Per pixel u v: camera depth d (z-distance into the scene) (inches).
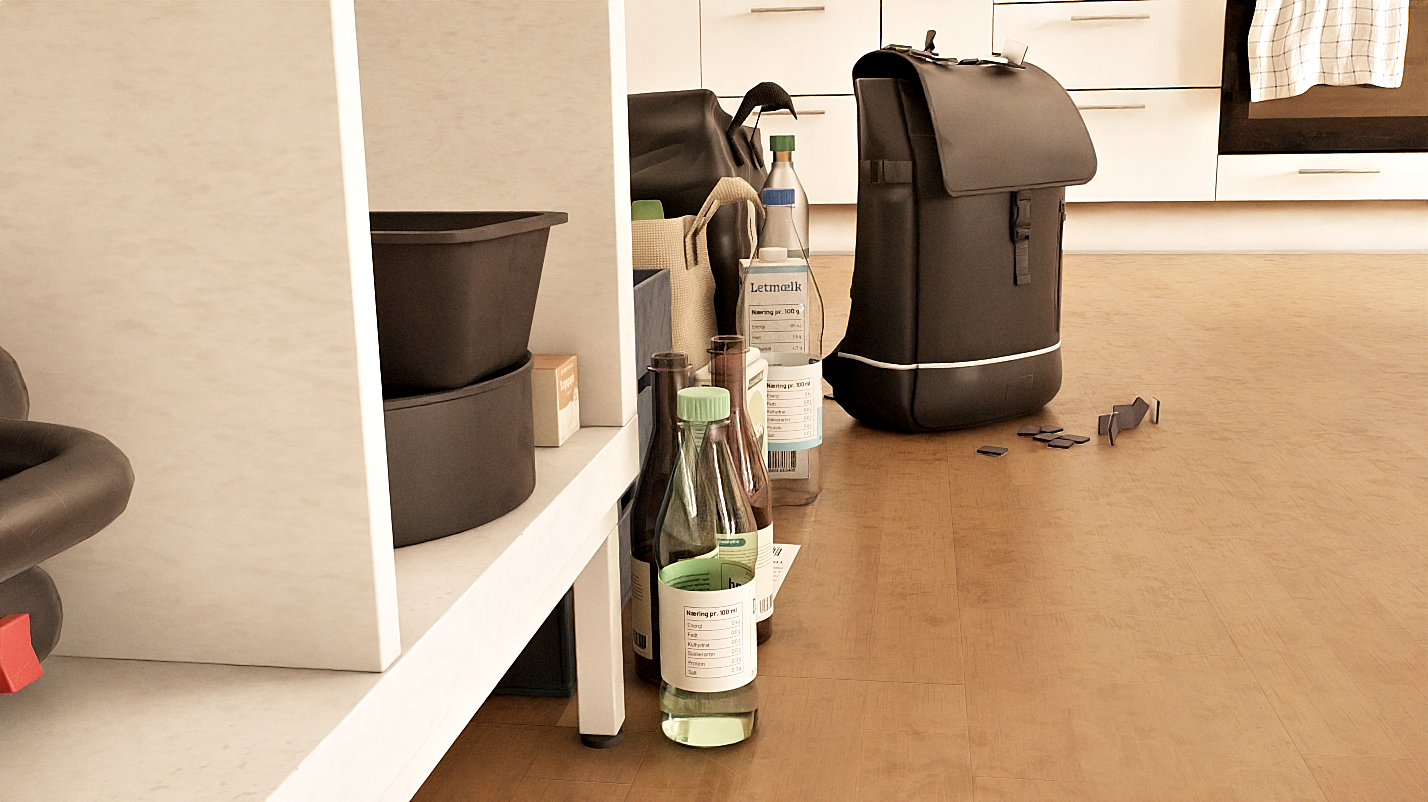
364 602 16.71
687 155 56.52
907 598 41.79
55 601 16.07
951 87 60.15
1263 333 90.38
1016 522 49.39
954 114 59.68
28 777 14.31
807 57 140.96
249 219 15.85
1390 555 44.95
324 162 15.56
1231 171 136.83
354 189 15.81
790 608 41.12
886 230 61.27
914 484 54.75
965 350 62.22
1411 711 33.27
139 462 16.78
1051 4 136.09
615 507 31.54
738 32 141.52
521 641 24.13
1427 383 72.97
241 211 15.85
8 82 15.96
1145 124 137.16
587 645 31.63
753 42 141.50
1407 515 49.33
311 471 16.44
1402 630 38.46
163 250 16.11
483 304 21.94
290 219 15.77
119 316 16.39
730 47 141.98
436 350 21.41
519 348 23.97
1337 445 59.83
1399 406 67.45
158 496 16.84
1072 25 136.21
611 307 29.74
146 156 15.89
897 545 46.99
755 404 48.24
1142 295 110.32
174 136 15.78
